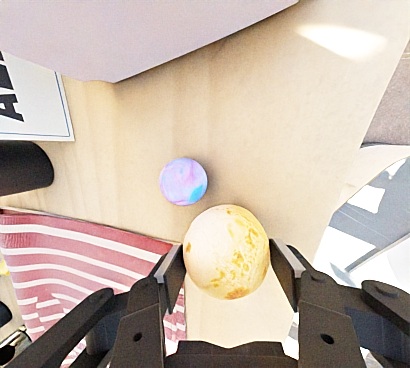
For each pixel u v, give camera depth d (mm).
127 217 177
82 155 171
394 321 52
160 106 131
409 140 614
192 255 94
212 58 110
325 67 95
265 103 109
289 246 103
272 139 113
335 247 506
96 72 113
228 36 104
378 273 483
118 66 110
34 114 142
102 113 149
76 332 57
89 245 202
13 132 136
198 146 131
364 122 97
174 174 106
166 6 74
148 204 163
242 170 126
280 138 112
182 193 107
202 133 127
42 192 208
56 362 52
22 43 84
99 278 216
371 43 88
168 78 123
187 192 107
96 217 192
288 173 116
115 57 101
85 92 148
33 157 174
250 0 80
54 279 245
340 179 108
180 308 188
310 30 93
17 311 332
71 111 158
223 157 127
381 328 56
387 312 54
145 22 80
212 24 89
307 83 99
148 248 172
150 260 174
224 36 99
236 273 85
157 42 94
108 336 68
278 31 97
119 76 122
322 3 89
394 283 479
